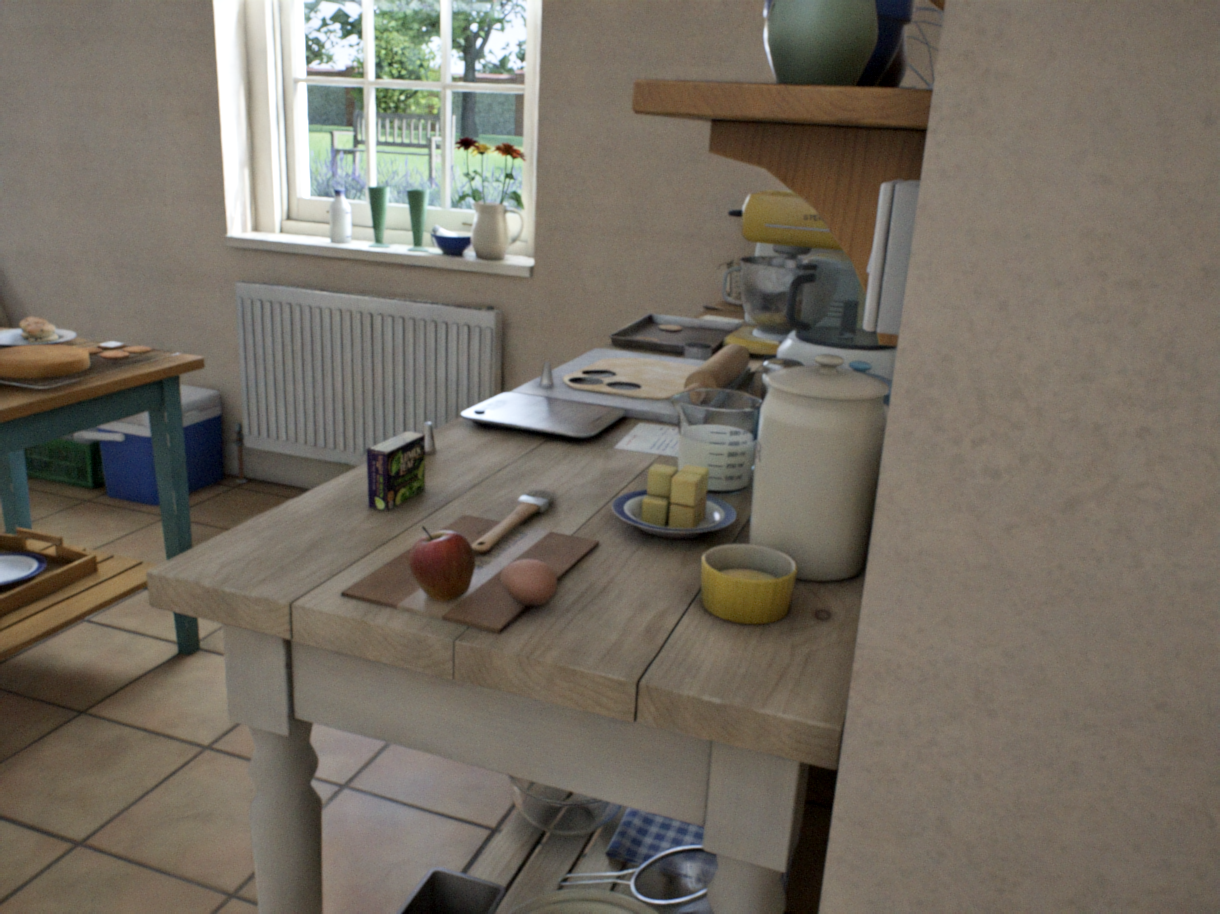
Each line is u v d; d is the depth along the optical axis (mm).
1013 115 505
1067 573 556
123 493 3600
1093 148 498
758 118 722
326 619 949
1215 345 503
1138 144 491
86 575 2502
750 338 2169
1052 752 586
